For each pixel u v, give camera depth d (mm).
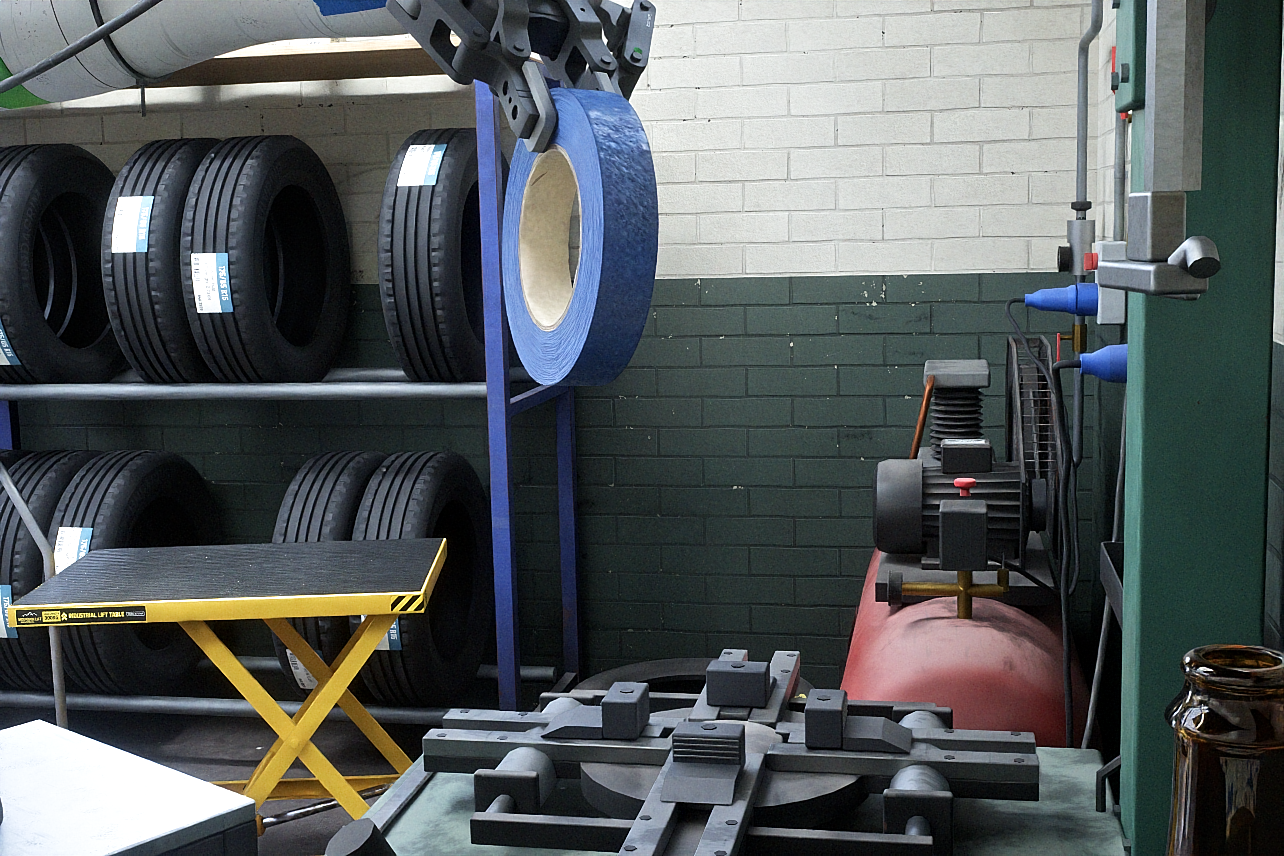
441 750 1664
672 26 3644
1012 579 2605
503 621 3265
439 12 666
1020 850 1535
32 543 3515
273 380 3452
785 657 1934
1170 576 1477
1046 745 2309
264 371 3410
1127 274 1142
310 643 3375
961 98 3537
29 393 3535
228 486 4038
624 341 628
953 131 3550
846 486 3715
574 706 1790
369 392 3370
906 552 2743
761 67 3616
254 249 3304
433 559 2871
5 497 3575
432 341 3259
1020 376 3126
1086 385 3571
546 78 3559
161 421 4050
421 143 3316
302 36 976
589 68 689
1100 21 2984
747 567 3791
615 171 608
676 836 1431
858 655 2570
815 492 3732
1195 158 1136
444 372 3331
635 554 3844
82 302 3960
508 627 3265
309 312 3861
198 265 3291
